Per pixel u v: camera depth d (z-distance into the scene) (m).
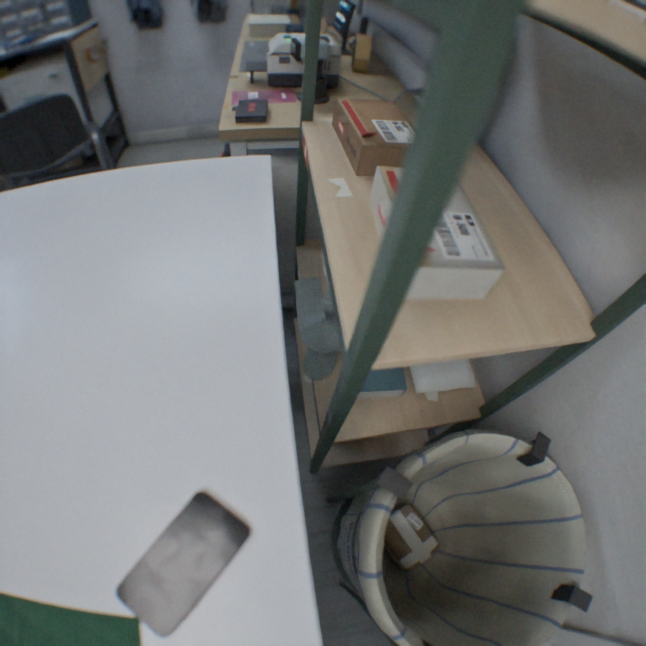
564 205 0.513
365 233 0.468
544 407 0.607
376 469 1.146
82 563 0.236
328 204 0.495
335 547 0.782
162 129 2.092
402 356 0.370
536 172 0.567
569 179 0.489
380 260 0.237
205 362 0.364
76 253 0.430
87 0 1.198
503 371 0.745
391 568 0.751
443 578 0.724
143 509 0.275
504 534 0.597
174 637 0.216
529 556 0.490
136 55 1.600
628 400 0.409
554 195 0.533
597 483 0.458
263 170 0.561
